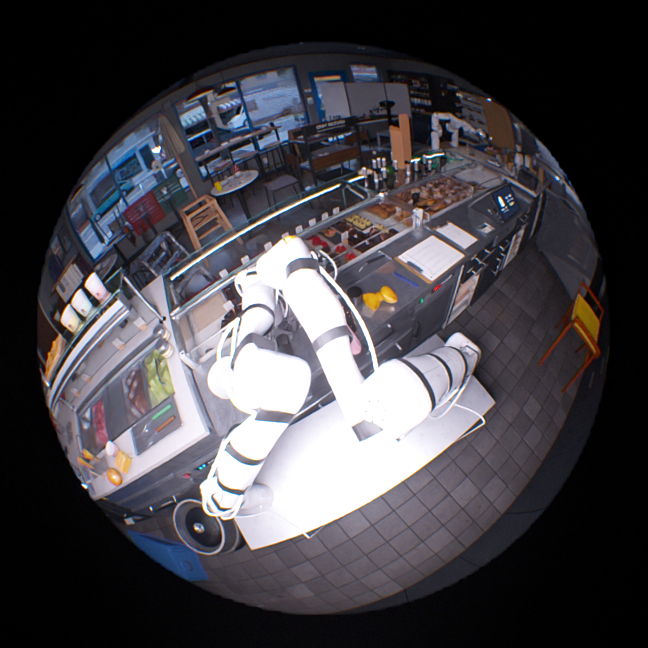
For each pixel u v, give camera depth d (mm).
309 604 761
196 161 3141
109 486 614
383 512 1175
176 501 959
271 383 338
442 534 990
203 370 995
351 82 3211
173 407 814
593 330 910
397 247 1204
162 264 3183
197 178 3489
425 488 1207
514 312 1730
